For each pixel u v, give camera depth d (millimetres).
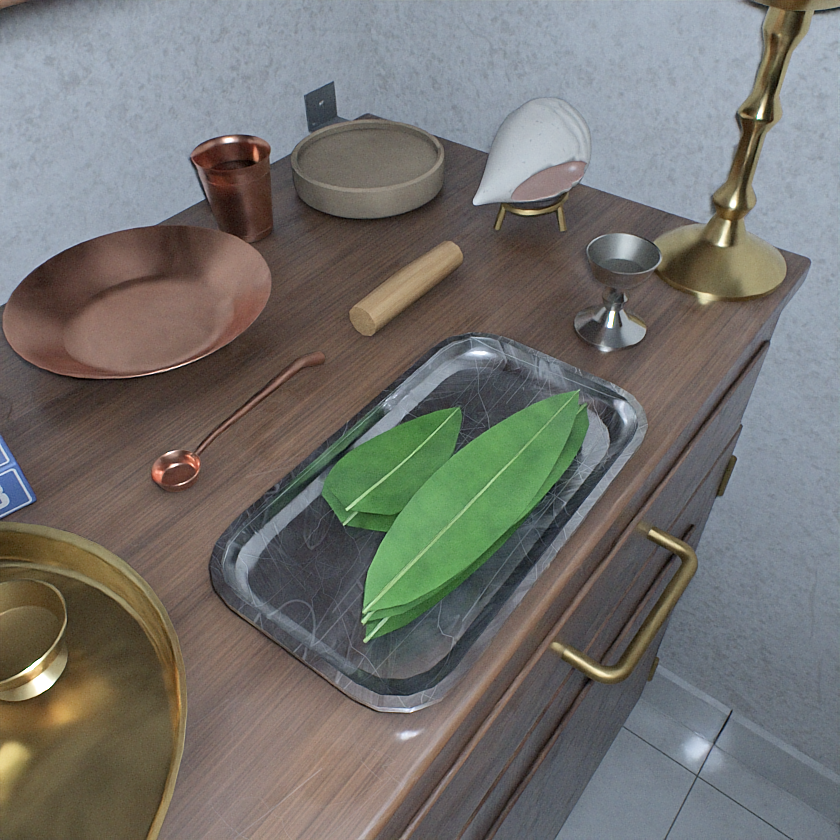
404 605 365
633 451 436
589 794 1034
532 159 557
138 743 339
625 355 515
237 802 322
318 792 324
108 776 330
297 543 411
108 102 584
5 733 344
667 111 630
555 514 422
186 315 550
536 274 582
